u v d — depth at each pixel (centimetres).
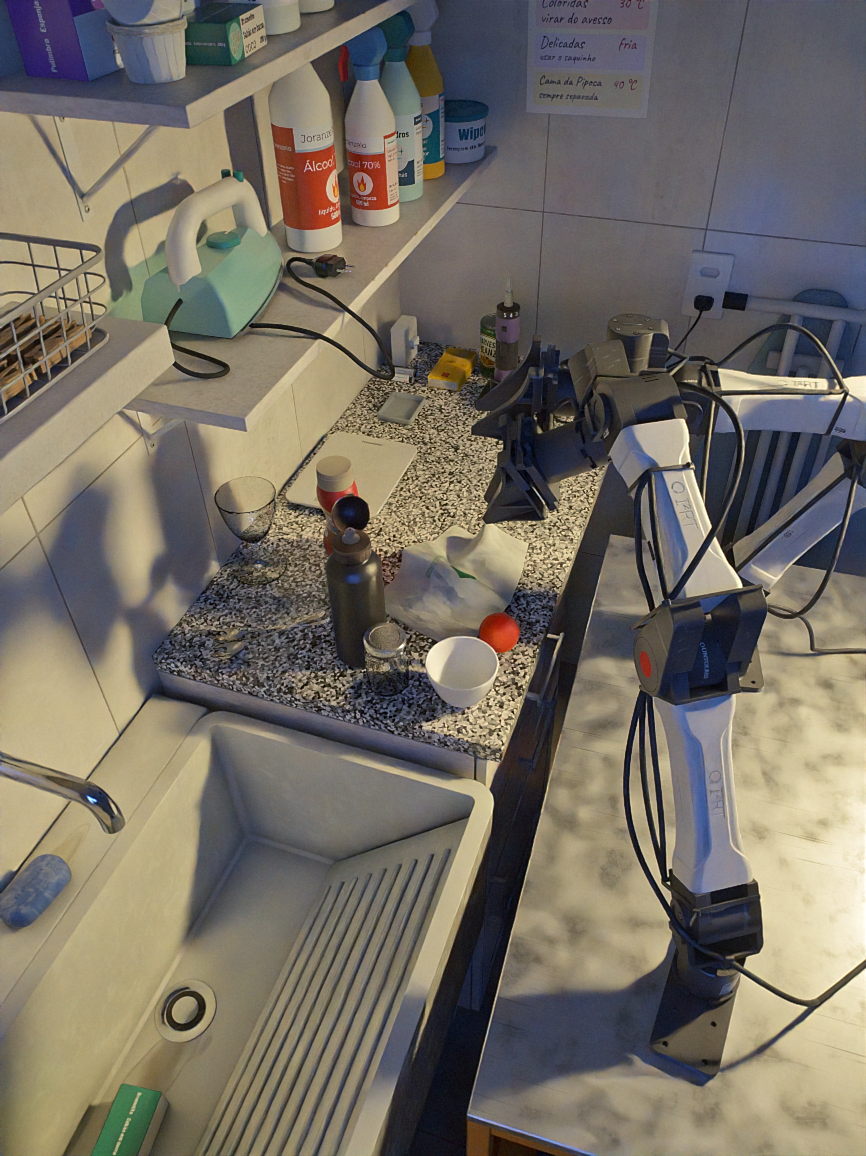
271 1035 114.7
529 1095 88.7
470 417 171.6
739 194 154.9
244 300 106.2
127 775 118.0
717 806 86.2
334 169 121.1
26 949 100.8
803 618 126.8
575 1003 95.2
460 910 106.0
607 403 87.0
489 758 115.7
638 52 146.1
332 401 168.1
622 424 84.9
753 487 178.4
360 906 121.6
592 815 112.1
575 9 145.1
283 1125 99.5
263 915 132.1
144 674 126.6
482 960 157.9
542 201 166.9
